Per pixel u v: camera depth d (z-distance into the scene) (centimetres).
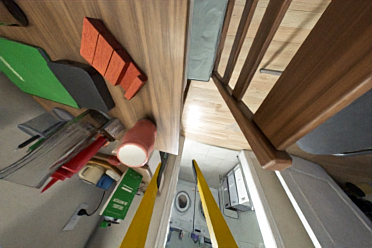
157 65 17.9
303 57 10.4
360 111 39.2
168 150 37.9
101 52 15.9
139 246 5.6
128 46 16.8
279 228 81.0
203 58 38.0
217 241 5.4
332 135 48.8
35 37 19.0
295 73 11.1
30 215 38.3
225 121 111.6
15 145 32.3
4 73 25.9
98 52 16.0
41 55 20.1
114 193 38.6
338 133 47.4
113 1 13.5
